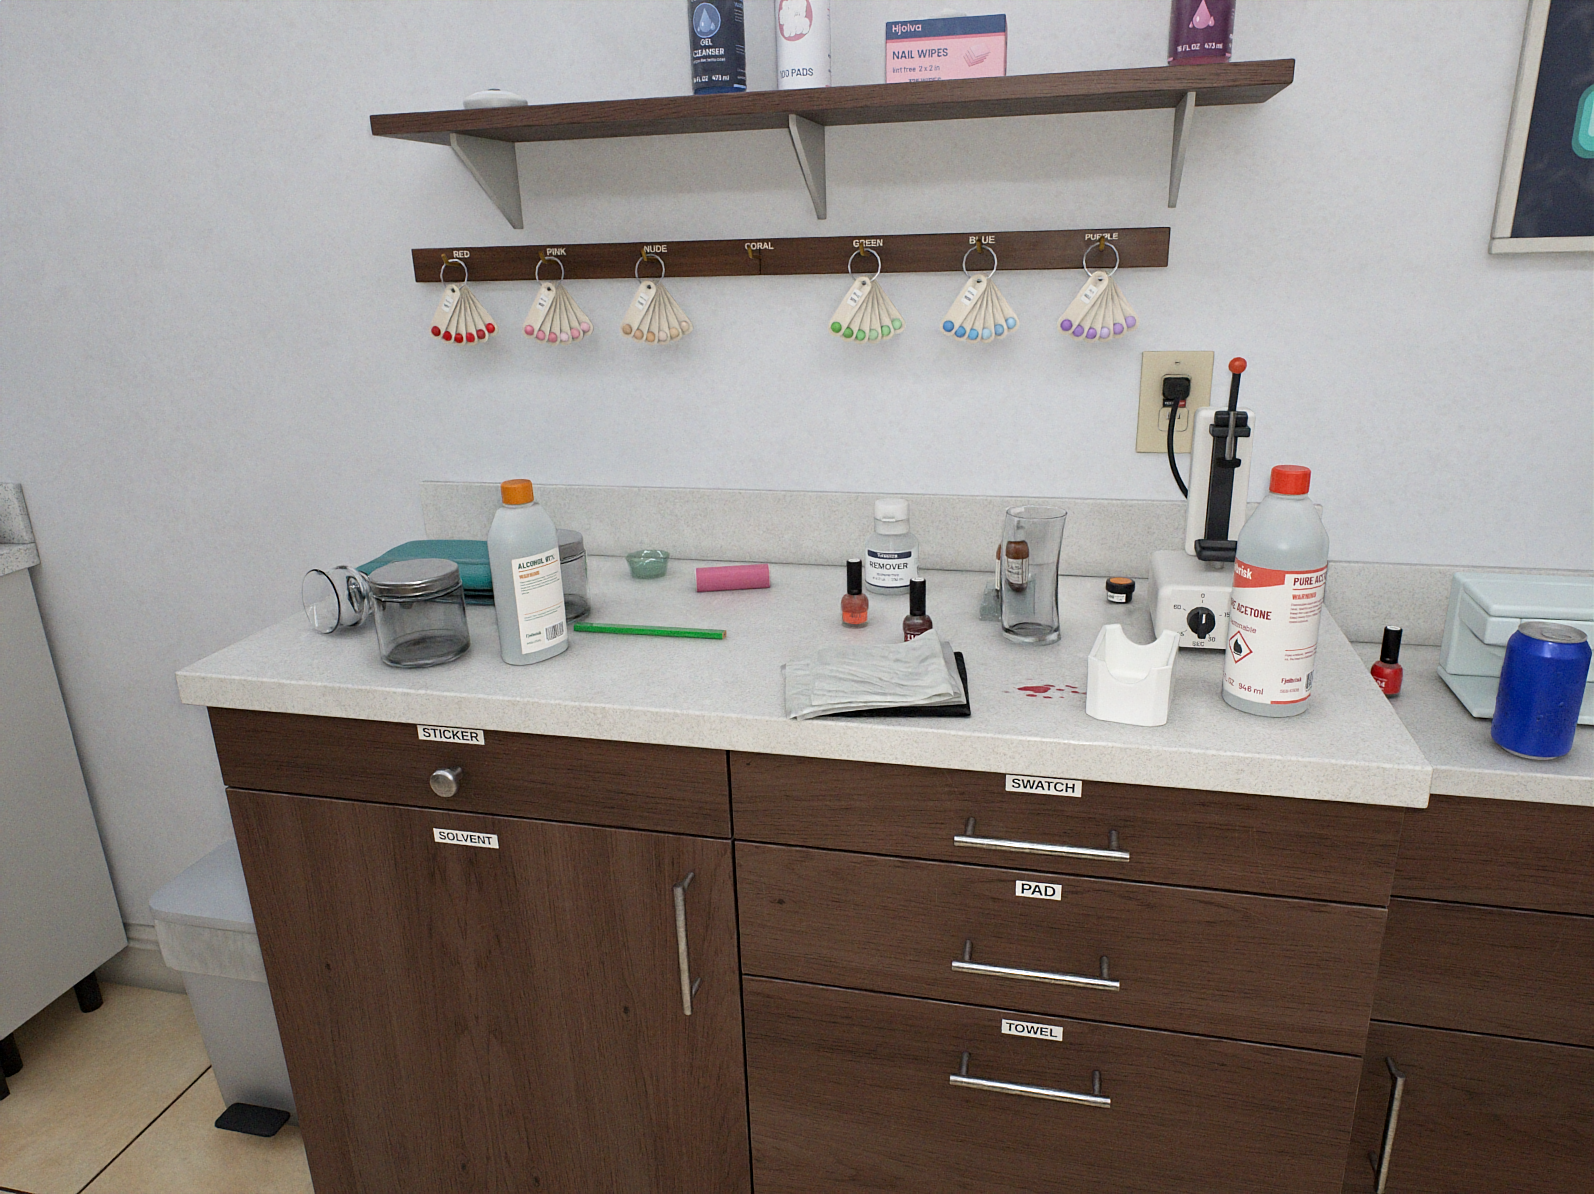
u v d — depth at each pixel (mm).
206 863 1678
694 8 1180
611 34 1315
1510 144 1126
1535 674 992
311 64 1415
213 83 1455
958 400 1357
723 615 1266
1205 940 984
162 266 1561
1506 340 1197
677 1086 1188
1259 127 1188
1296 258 1220
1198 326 1266
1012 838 997
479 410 1516
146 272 1570
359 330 1520
